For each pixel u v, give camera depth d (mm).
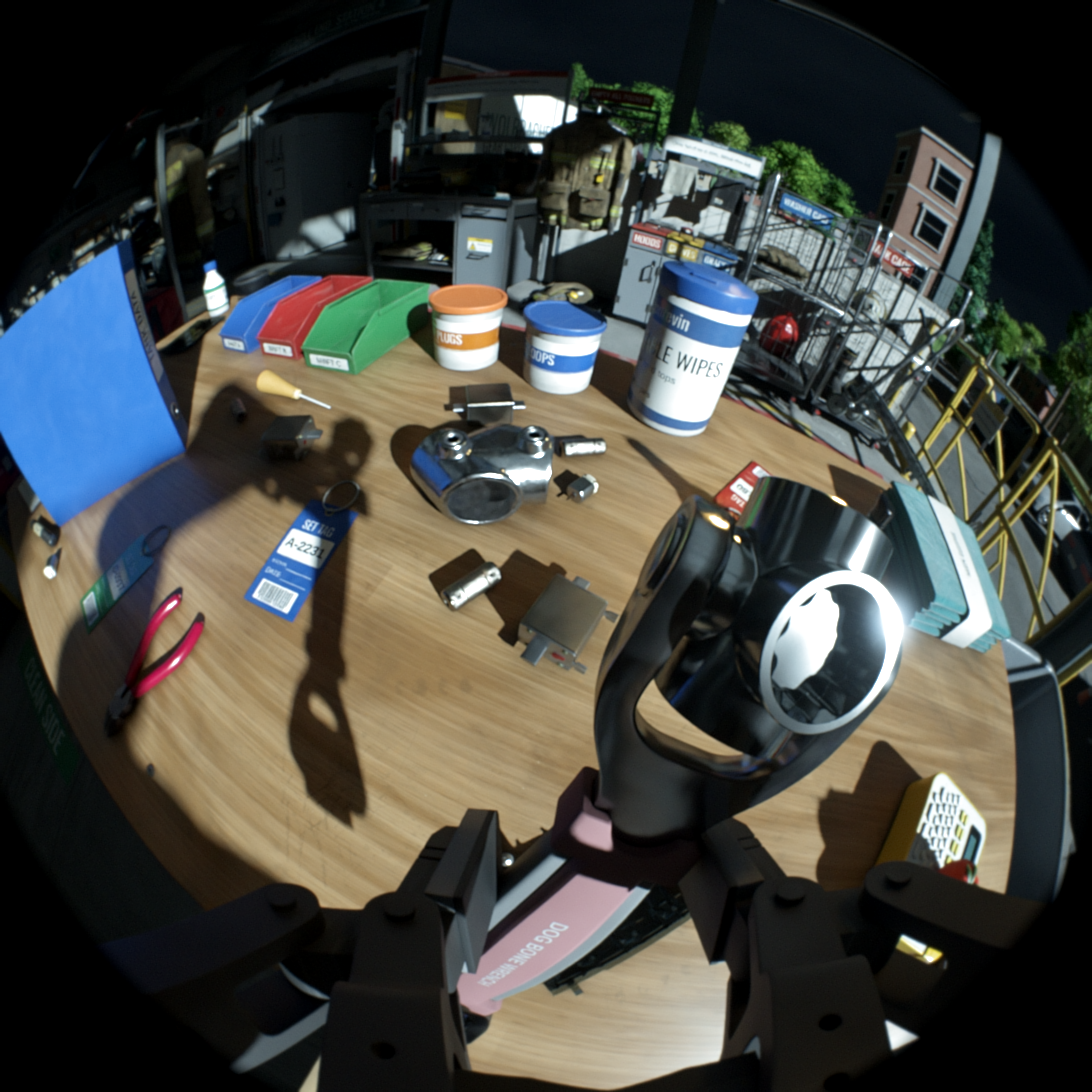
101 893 348
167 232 1068
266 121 2223
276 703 246
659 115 1745
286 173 2856
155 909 445
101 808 557
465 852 64
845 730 56
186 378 489
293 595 300
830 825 232
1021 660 564
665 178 2071
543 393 510
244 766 212
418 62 1693
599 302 3022
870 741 277
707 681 57
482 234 2358
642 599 63
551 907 67
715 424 526
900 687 312
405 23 1237
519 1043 125
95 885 351
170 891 516
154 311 1196
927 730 282
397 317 528
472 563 344
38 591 218
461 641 302
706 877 59
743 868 53
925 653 340
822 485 487
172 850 152
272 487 366
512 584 337
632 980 162
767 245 2188
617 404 517
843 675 50
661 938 183
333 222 3862
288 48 1210
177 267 1308
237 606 284
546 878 69
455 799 232
